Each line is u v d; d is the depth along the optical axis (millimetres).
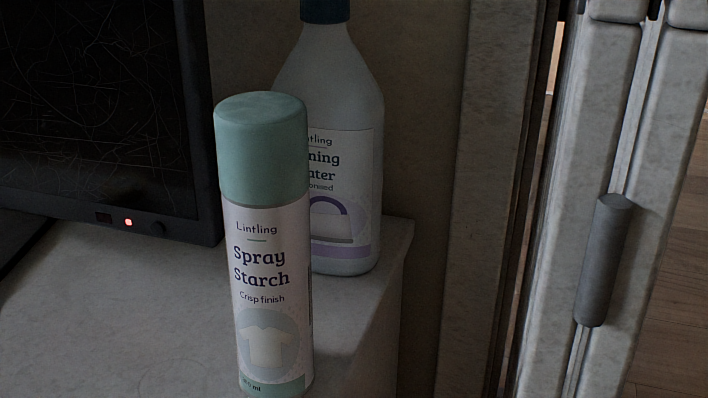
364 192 556
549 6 608
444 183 679
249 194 384
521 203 710
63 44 477
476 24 579
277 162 376
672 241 1506
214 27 673
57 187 547
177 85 465
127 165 513
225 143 375
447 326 746
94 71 480
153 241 650
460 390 785
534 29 569
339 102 518
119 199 533
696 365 1153
